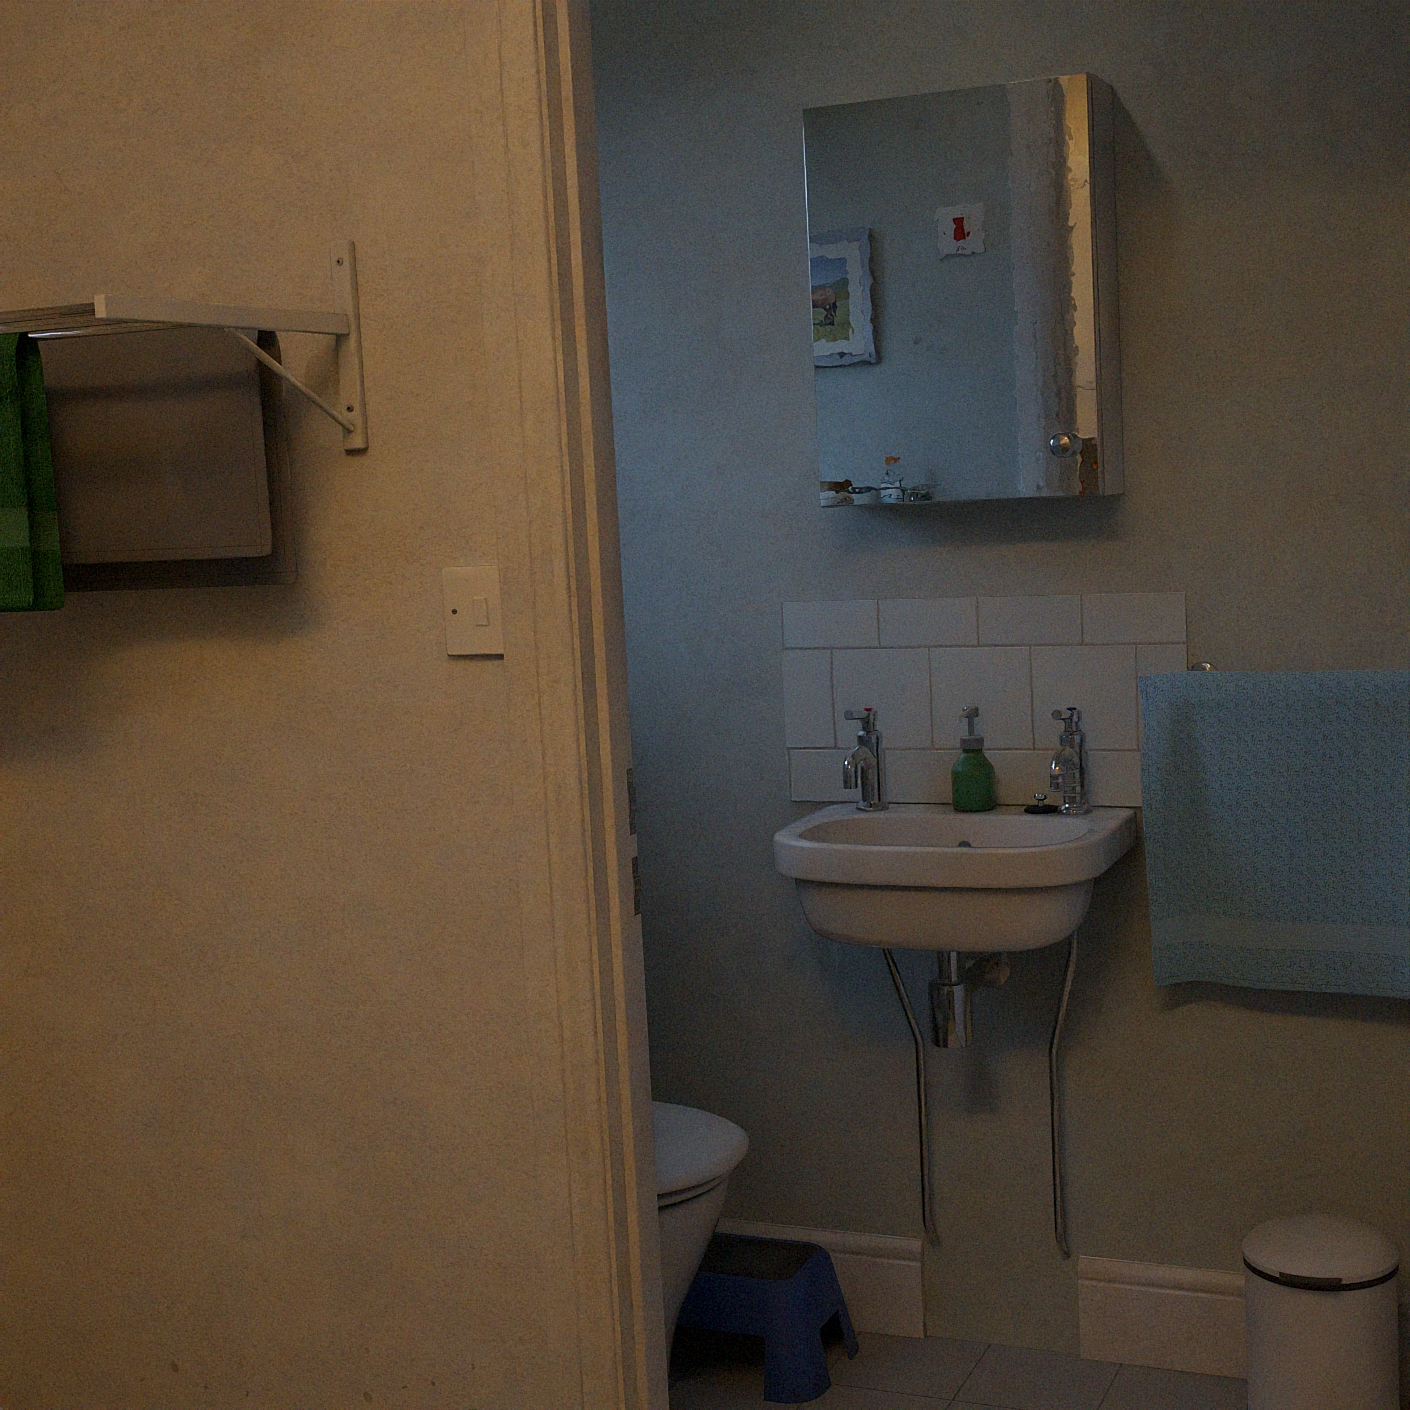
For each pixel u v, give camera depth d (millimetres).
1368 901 2755
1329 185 2739
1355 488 2773
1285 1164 2921
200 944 2194
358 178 2005
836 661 3089
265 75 2033
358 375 2020
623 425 3189
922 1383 3009
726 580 3152
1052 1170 3019
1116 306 2850
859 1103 3170
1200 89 2790
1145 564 2897
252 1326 2229
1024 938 2714
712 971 3242
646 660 3222
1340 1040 2870
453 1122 2094
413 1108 2112
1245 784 2794
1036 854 2666
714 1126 2770
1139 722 2919
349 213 2014
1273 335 2791
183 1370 2275
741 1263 3074
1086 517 2921
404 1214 2132
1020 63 2881
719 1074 3259
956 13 2908
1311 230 2755
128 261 2124
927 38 2928
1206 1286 2973
